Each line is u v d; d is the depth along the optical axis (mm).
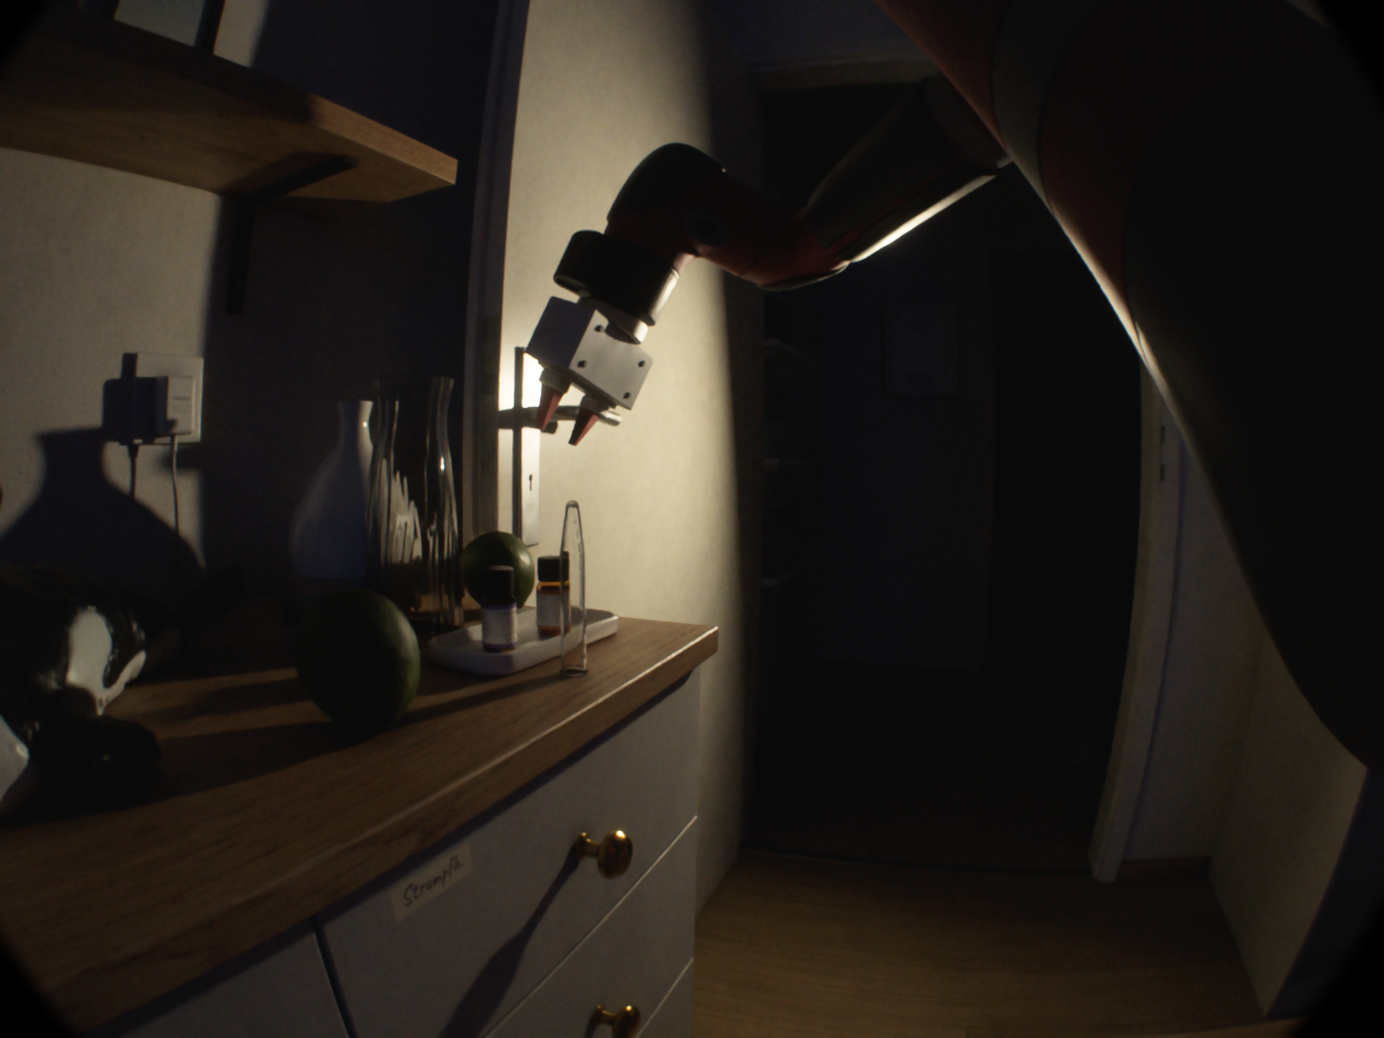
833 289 3370
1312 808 869
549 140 836
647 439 1152
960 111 441
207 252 592
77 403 471
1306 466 83
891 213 557
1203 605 1344
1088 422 5041
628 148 1039
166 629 410
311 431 757
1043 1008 1014
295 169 568
